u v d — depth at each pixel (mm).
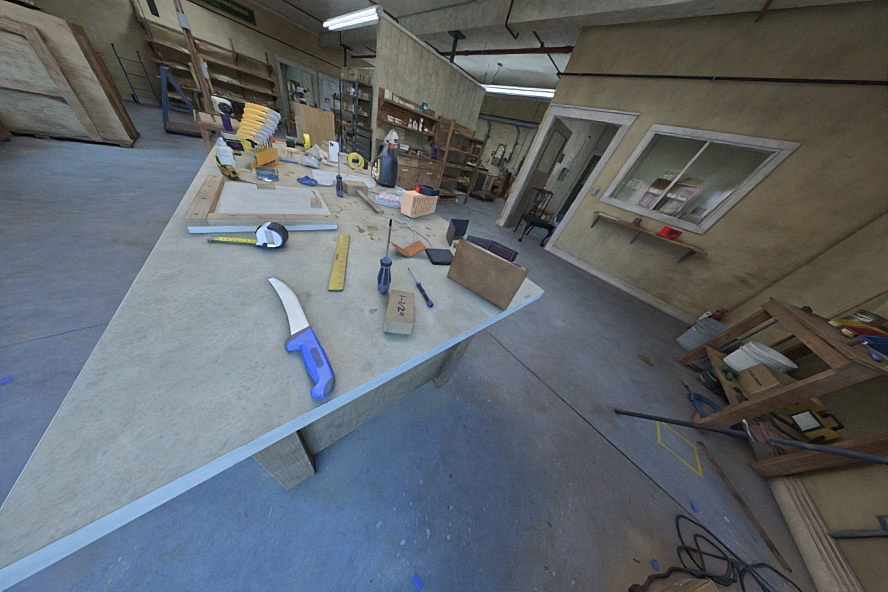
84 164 2198
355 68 5882
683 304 2735
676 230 2473
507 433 1078
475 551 733
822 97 1818
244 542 634
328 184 1087
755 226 2210
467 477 893
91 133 2607
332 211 845
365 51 7089
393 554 685
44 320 971
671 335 2381
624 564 799
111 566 556
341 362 348
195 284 400
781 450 1279
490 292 576
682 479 1111
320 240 643
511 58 4507
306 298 441
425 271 649
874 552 850
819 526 984
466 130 3999
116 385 255
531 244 3891
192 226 513
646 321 2509
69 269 1206
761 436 897
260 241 529
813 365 1445
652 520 933
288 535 664
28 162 1972
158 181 2299
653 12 2054
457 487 859
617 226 3023
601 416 1298
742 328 1659
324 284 489
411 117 3493
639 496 997
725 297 2470
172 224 528
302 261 538
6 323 926
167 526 624
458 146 4595
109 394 247
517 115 7018
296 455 599
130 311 329
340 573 632
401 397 979
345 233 720
